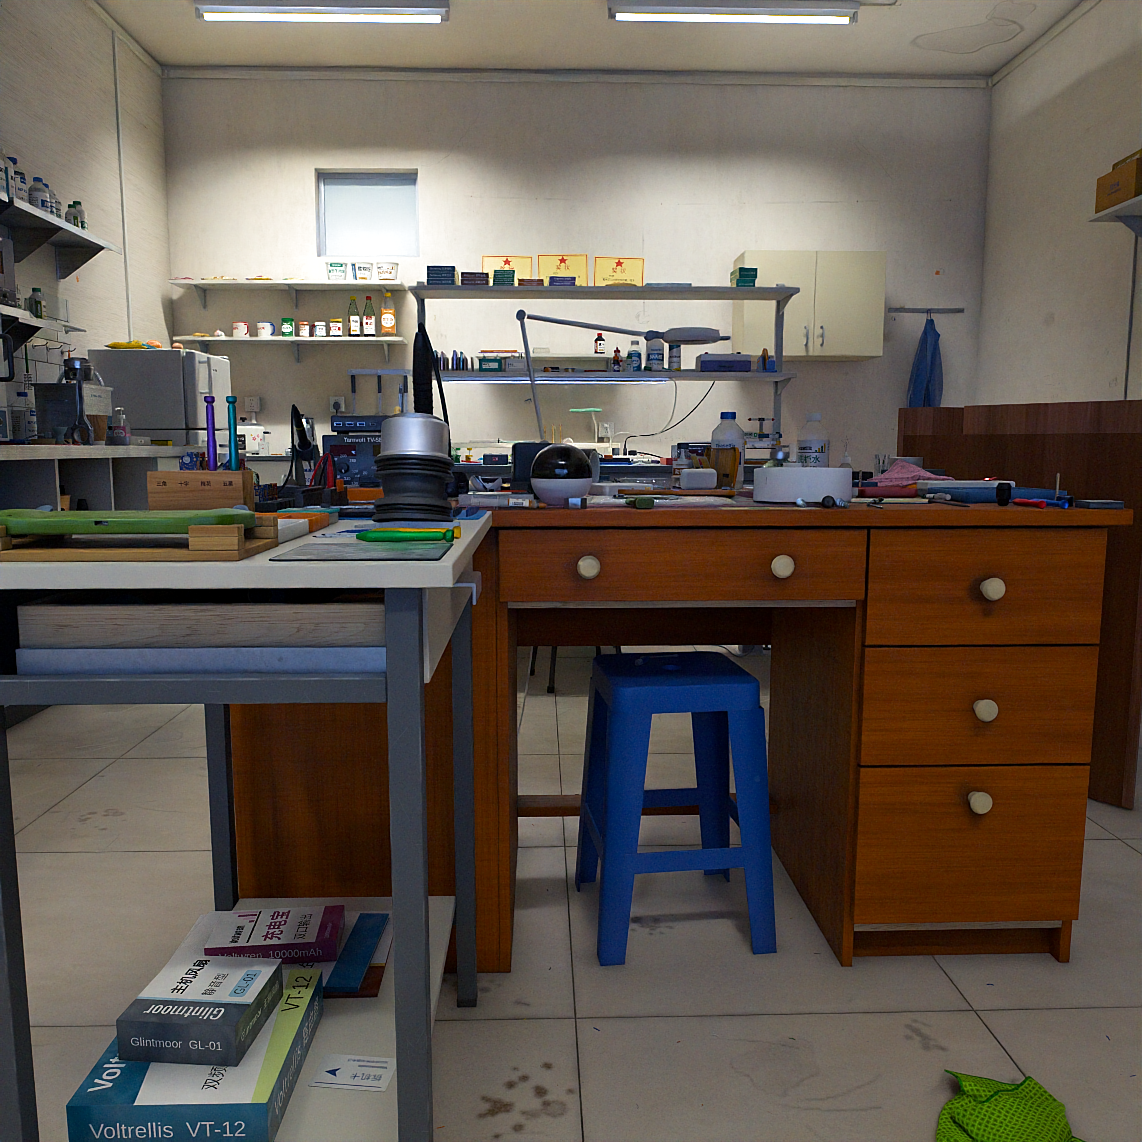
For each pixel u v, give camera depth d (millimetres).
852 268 5233
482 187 5427
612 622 2185
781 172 5466
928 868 1485
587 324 2124
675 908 1718
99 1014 1394
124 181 4830
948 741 1459
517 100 5372
